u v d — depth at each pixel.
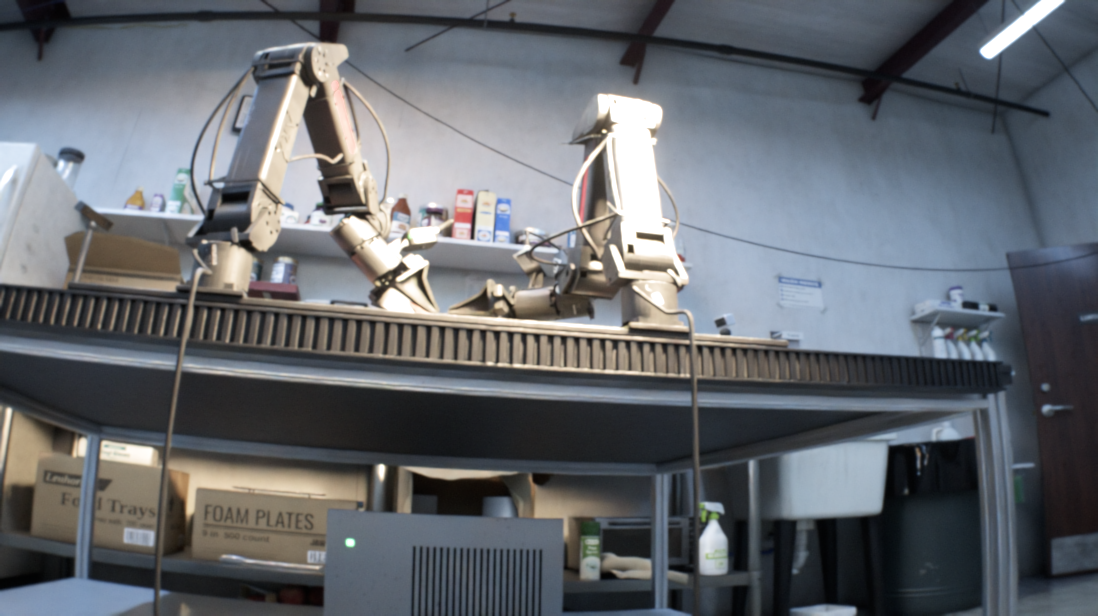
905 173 3.996
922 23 3.572
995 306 3.542
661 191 3.475
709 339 0.780
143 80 3.008
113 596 1.284
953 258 3.851
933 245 3.841
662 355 0.717
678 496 2.795
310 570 1.847
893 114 4.175
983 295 3.815
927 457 2.549
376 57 3.366
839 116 4.022
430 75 3.401
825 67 3.570
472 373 0.709
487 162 3.294
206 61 3.128
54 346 0.601
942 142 4.213
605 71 3.681
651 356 0.713
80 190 2.745
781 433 1.294
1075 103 3.852
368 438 1.454
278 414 1.157
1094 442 3.045
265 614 1.371
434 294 2.997
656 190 0.887
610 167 0.872
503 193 3.254
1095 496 2.945
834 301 3.502
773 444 1.374
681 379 0.714
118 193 2.789
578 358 0.692
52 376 0.926
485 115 3.389
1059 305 3.363
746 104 3.850
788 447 1.318
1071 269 3.394
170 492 1.892
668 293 0.790
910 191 3.950
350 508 2.022
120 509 1.787
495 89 3.462
